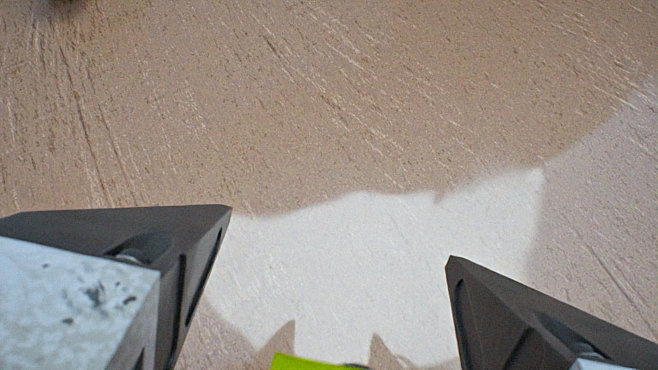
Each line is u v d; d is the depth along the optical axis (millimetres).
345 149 297
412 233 277
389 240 275
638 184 287
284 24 333
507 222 279
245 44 327
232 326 258
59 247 72
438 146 297
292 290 265
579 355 76
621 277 267
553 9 338
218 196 286
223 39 329
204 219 111
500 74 317
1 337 52
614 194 285
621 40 328
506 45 326
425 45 326
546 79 316
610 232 276
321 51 324
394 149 297
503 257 271
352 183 288
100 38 330
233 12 337
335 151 296
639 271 268
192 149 297
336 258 272
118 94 313
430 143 298
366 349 253
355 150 297
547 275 267
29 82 317
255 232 277
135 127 303
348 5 339
